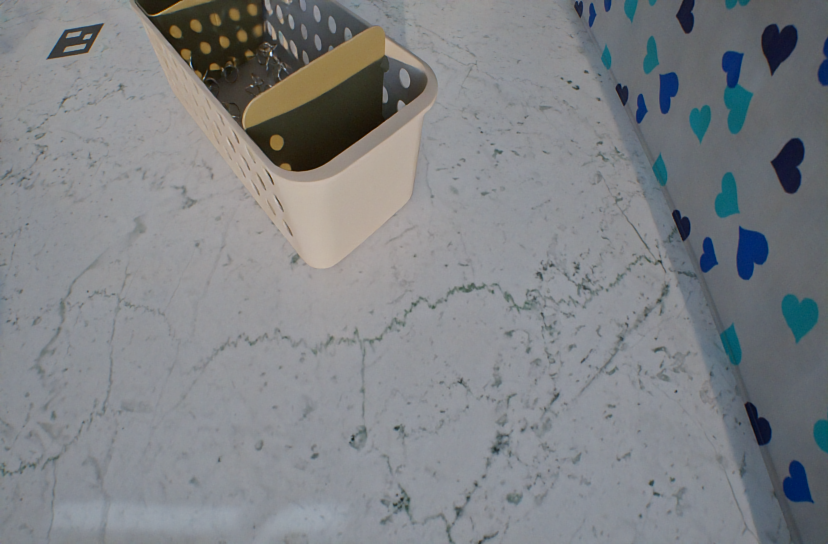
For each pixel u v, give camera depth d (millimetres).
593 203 412
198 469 281
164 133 444
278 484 280
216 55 460
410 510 277
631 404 315
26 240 369
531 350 335
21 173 413
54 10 587
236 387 312
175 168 418
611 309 355
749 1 288
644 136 451
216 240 376
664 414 311
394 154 336
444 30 548
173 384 310
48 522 255
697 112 360
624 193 420
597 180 427
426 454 295
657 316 353
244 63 500
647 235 395
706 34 338
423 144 441
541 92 492
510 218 398
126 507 264
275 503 274
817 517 247
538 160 437
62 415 291
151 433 291
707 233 358
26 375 304
